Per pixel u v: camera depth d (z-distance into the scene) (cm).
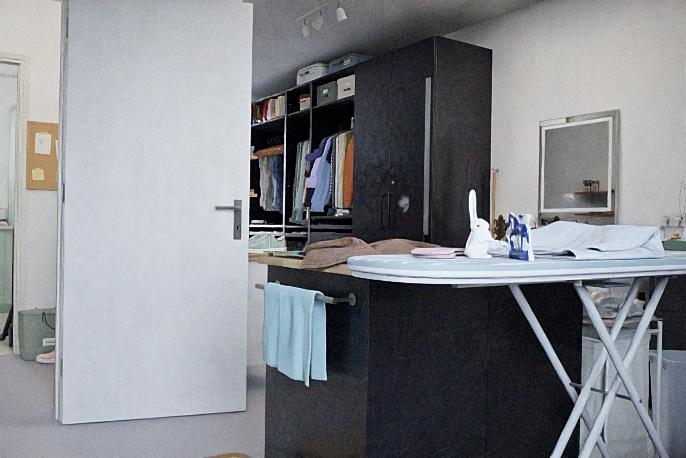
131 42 299.2
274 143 735.6
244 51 317.2
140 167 301.2
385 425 158.4
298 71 657.0
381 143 495.3
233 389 317.0
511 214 134.8
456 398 172.3
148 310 303.0
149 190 302.7
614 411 209.8
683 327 314.1
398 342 160.4
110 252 297.0
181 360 308.4
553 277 123.6
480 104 471.6
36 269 453.1
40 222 454.2
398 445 160.9
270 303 180.7
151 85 302.5
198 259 310.7
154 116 303.1
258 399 343.3
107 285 296.7
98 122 294.7
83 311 293.3
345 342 163.0
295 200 622.5
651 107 373.6
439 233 449.7
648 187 374.8
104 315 296.4
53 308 454.3
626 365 162.0
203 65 310.5
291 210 635.6
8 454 253.2
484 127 474.4
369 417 155.2
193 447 266.7
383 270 116.5
